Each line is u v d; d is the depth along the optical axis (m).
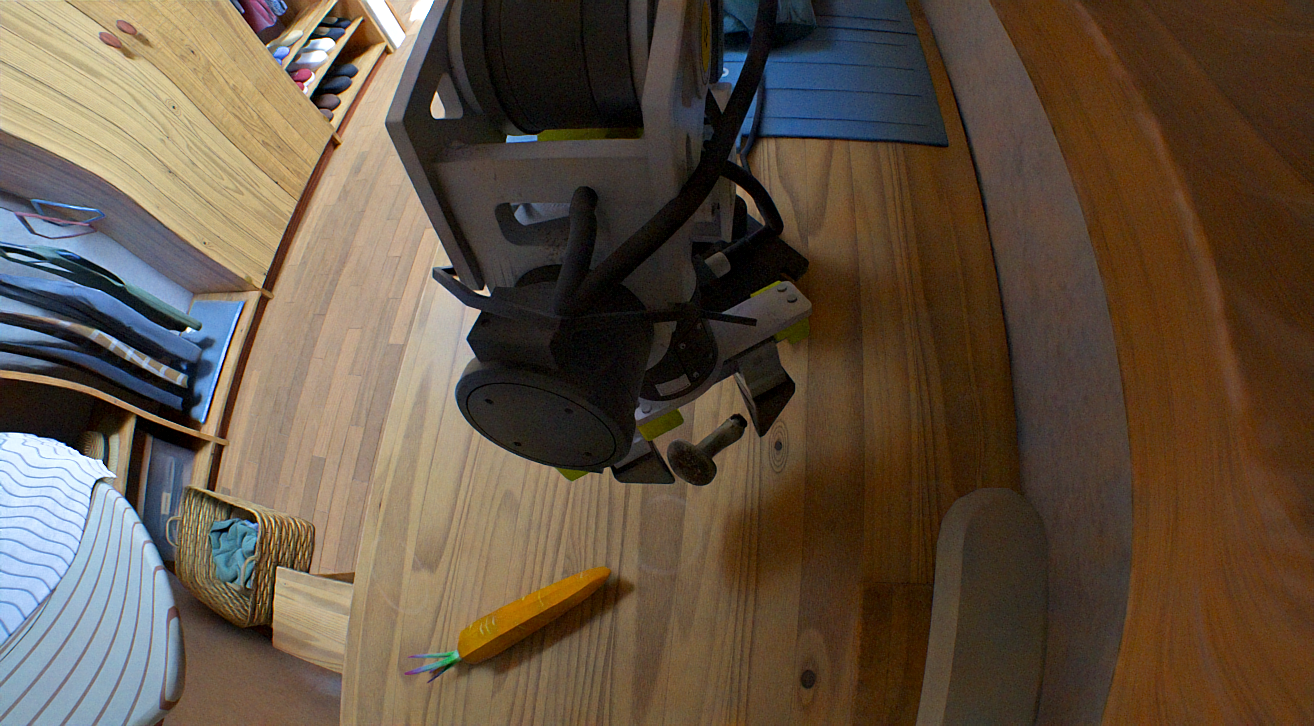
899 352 0.390
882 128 0.464
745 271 0.423
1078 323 0.283
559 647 0.348
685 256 0.139
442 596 0.372
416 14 2.246
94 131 0.790
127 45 0.822
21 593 0.442
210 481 1.411
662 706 0.325
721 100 0.262
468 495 0.398
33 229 0.897
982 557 0.234
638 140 0.122
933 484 0.351
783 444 0.378
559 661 0.345
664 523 0.370
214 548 1.180
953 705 0.210
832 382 0.389
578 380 0.126
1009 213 0.381
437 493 0.402
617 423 0.133
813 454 0.372
